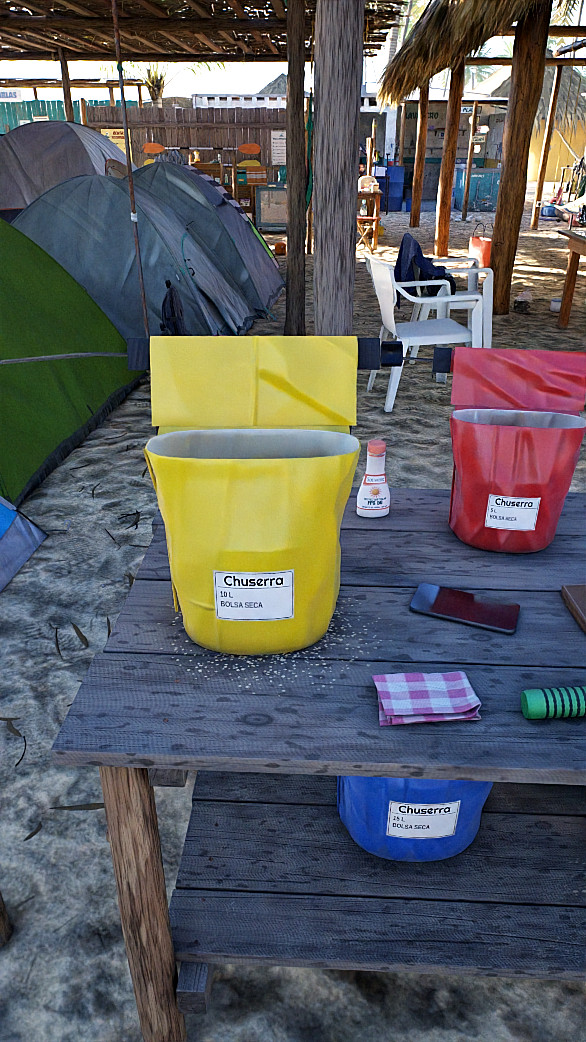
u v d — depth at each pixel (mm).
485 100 15867
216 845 1258
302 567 885
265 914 1146
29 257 3761
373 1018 1264
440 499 1373
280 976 1323
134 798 886
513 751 805
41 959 1348
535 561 1171
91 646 2190
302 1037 1237
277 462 852
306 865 1224
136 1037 1232
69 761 810
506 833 1283
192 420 942
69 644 2193
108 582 2504
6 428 3017
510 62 11514
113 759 806
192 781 1724
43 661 2120
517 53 5437
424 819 1162
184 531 877
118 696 881
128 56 10777
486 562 1167
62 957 1352
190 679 910
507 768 785
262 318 6230
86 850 1559
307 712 858
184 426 943
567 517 1310
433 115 18682
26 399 3244
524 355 1174
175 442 938
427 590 1077
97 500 3074
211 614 916
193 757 799
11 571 2525
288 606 907
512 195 5852
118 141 13296
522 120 5613
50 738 1846
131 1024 1250
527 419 1187
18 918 1424
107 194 4928
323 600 938
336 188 1971
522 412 1177
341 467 869
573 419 1161
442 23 4961
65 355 959
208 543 865
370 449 1245
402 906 1159
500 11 3982
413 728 836
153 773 853
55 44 10213
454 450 1163
